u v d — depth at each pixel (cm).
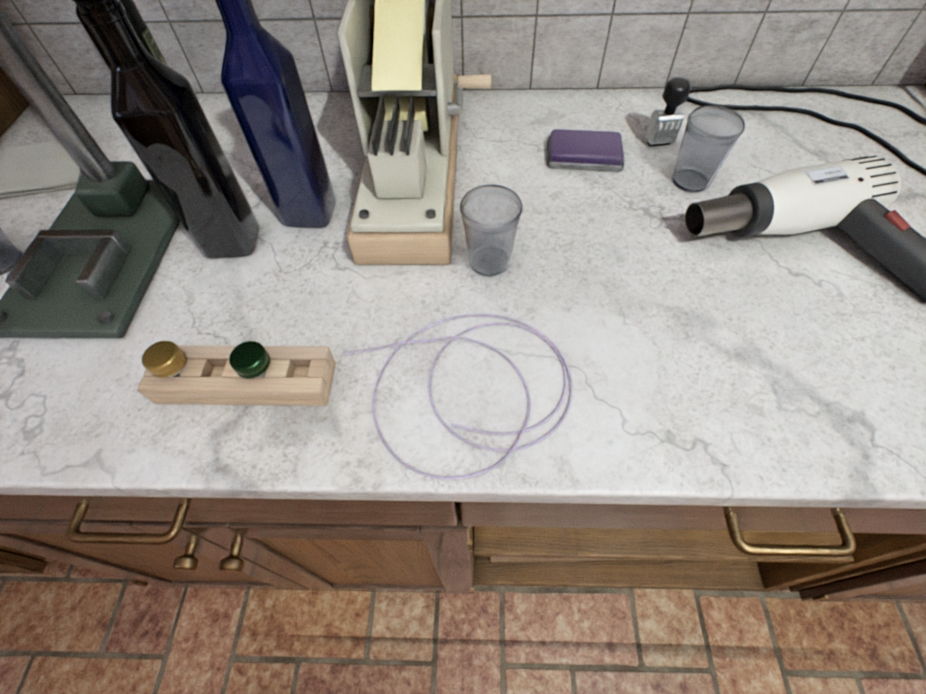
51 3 67.6
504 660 111.2
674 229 58.7
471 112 73.2
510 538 85.0
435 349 50.1
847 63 71.8
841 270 54.6
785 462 42.8
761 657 110.1
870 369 47.7
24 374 49.6
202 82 76.3
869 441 43.7
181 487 43.0
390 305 53.4
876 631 112.4
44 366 50.1
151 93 42.1
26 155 68.3
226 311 53.5
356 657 112.0
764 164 65.0
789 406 45.7
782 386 46.9
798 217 53.0
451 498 43.4
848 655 110.0
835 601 105.1
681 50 70.8
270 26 69.4
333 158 67.9
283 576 94.1
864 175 52.9
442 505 50.3
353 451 44.3
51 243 55.1
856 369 47.7
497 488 42.2
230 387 44.8
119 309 52.2
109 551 79.1
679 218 59.8
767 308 52.0
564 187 63.4
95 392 48.3
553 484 42.2
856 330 50.2
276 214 61.9
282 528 60.6
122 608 118.6
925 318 50.8
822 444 43.6
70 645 114.6
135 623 116.8
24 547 74.2
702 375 47.7
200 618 117.1
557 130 66.9
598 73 73.8
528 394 46.7
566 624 114.6
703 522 53.6
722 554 82.8
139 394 48.1
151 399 46.4
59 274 55.2
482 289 54.3
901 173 63.3
